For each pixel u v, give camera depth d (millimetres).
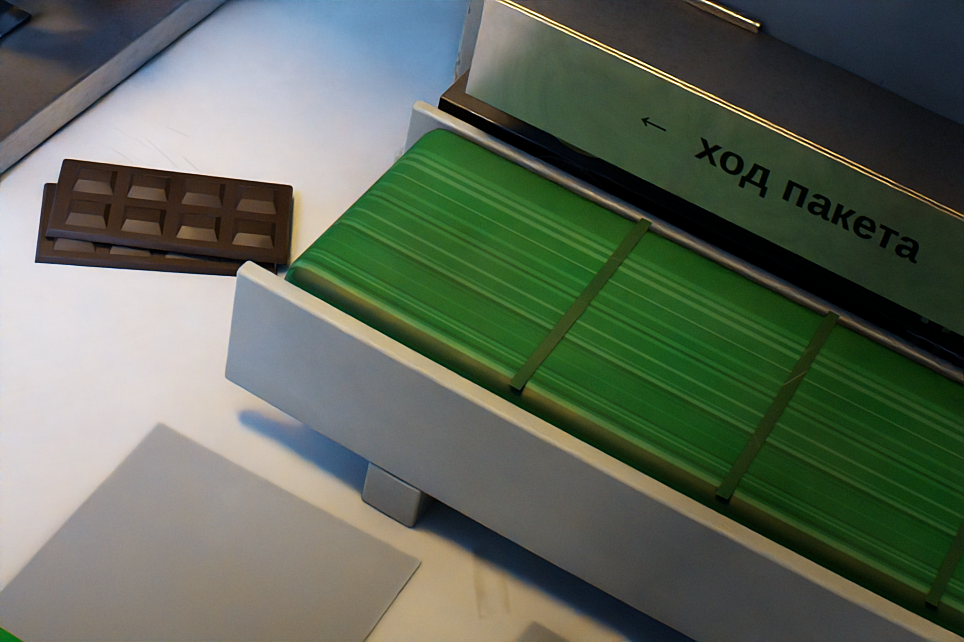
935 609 710
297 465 891
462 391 798
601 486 772
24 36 1100
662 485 761
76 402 911
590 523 787
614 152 884
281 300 839
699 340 828
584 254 869
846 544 734
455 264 857
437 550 855
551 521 802
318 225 1031
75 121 1085
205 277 991
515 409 791
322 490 879
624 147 879
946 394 808
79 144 1069
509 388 800
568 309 837
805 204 830
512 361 809
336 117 1109
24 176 1043
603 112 877
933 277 804
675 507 752
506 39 892
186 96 1112
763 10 879
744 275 875
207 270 992
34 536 842
